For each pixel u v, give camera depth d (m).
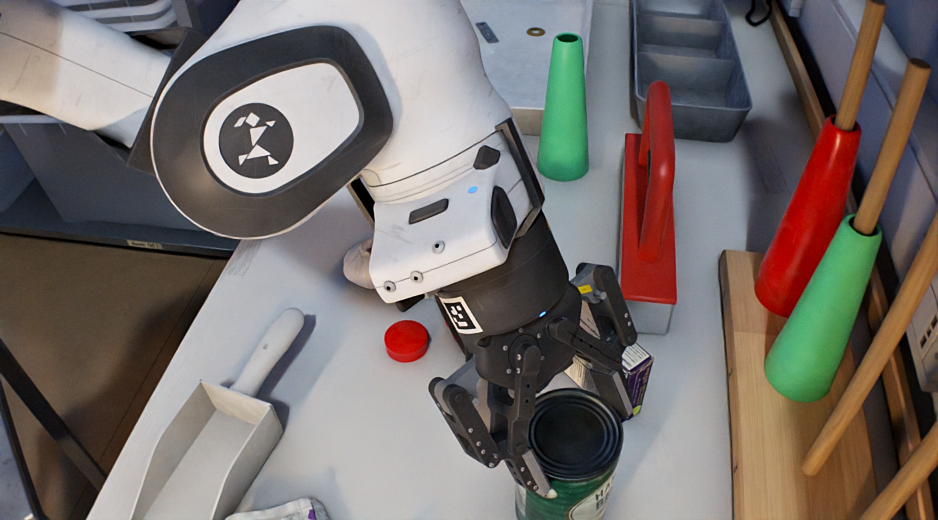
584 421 0.452
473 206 0.313
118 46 0.371
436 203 0.326
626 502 0.519
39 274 2.067
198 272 2.015
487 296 0.365
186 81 0.288
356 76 0.301
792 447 0.508
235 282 0.728
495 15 1.146
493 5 1.177
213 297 0.714
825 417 0.524
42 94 0.356
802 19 0.987
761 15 1.120
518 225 0.337
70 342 1.844
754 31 1.074
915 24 0.680
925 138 0.588
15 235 2.229
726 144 0.845
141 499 0.526
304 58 0.288
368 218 0.379
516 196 0.341
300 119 0.293
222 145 0.287
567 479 0.420
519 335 0.398
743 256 0.665
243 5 0.307
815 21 0.919
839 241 0.450
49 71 0.353
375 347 0.651
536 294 0.369
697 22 0.997
